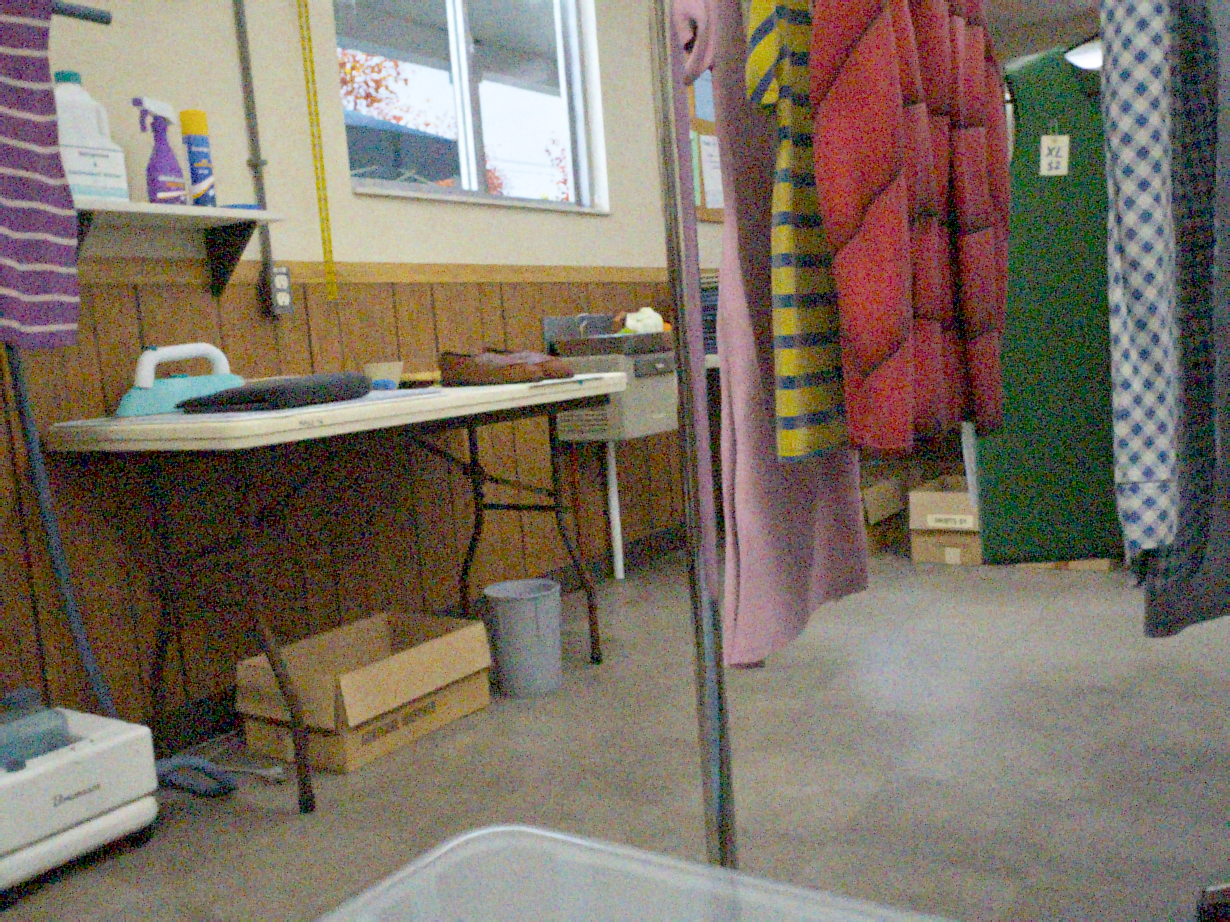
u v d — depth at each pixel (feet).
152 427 6.392
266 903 5.663
